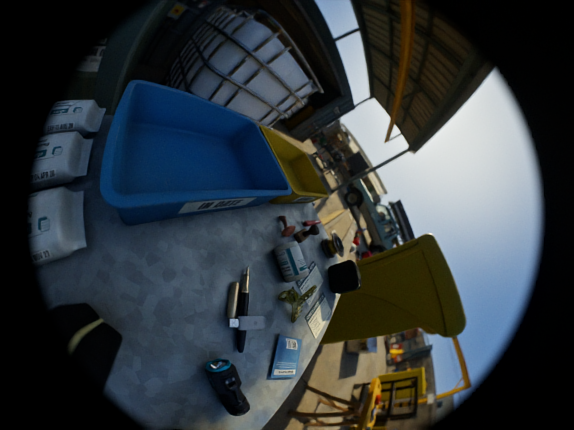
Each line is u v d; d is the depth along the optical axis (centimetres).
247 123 32.8
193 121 23.4
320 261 46.9
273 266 29.7
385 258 85.3
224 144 33.6
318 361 108.9
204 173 25.2
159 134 18.9
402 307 58.5
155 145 17.8
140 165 14.9
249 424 6.7
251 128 34.1
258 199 27.6
